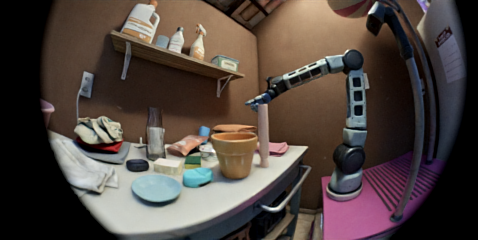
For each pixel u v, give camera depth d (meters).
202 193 0.175
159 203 0.094
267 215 0.268
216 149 0.279
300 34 1.109
